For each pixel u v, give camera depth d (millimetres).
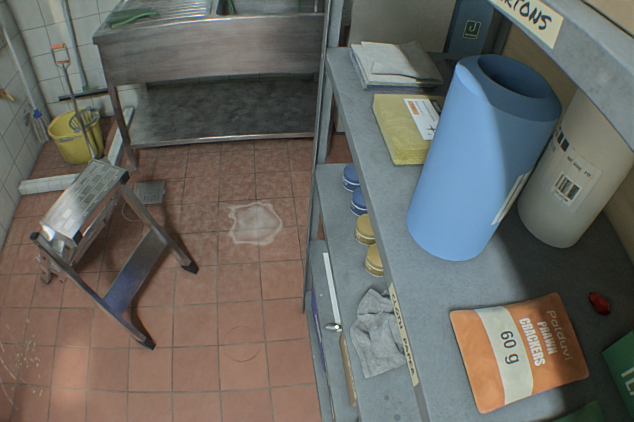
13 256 1704
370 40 1939
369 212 549
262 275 1824
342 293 841
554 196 471
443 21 1887
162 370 1485
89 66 2143
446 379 389
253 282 1796
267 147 2378
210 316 1668
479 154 361
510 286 469
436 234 464
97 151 2191
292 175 2246
